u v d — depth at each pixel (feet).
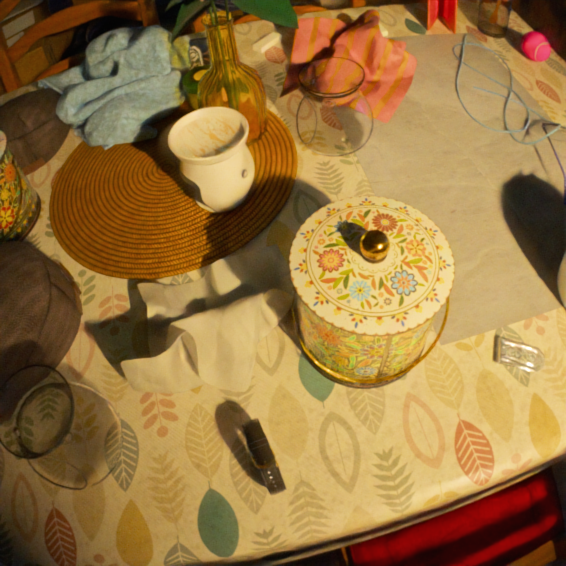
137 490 1.434
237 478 1.441
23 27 3.546
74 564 1.298
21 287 1.560
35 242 2.052
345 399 1.561
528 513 2.086
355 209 1.430
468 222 1.908
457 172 2.065
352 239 1.355
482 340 1.628
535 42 2.429
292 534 1.339
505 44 2.707
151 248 1.950
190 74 2.316
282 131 2.269
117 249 1.962
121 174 2.208
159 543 1.335
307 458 1.461
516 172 2.048
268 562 1.667
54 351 1.657
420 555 2.062
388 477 1.401
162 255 1.924
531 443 1.398
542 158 2.092
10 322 1.525
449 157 2.120
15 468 1.484
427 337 1.495
